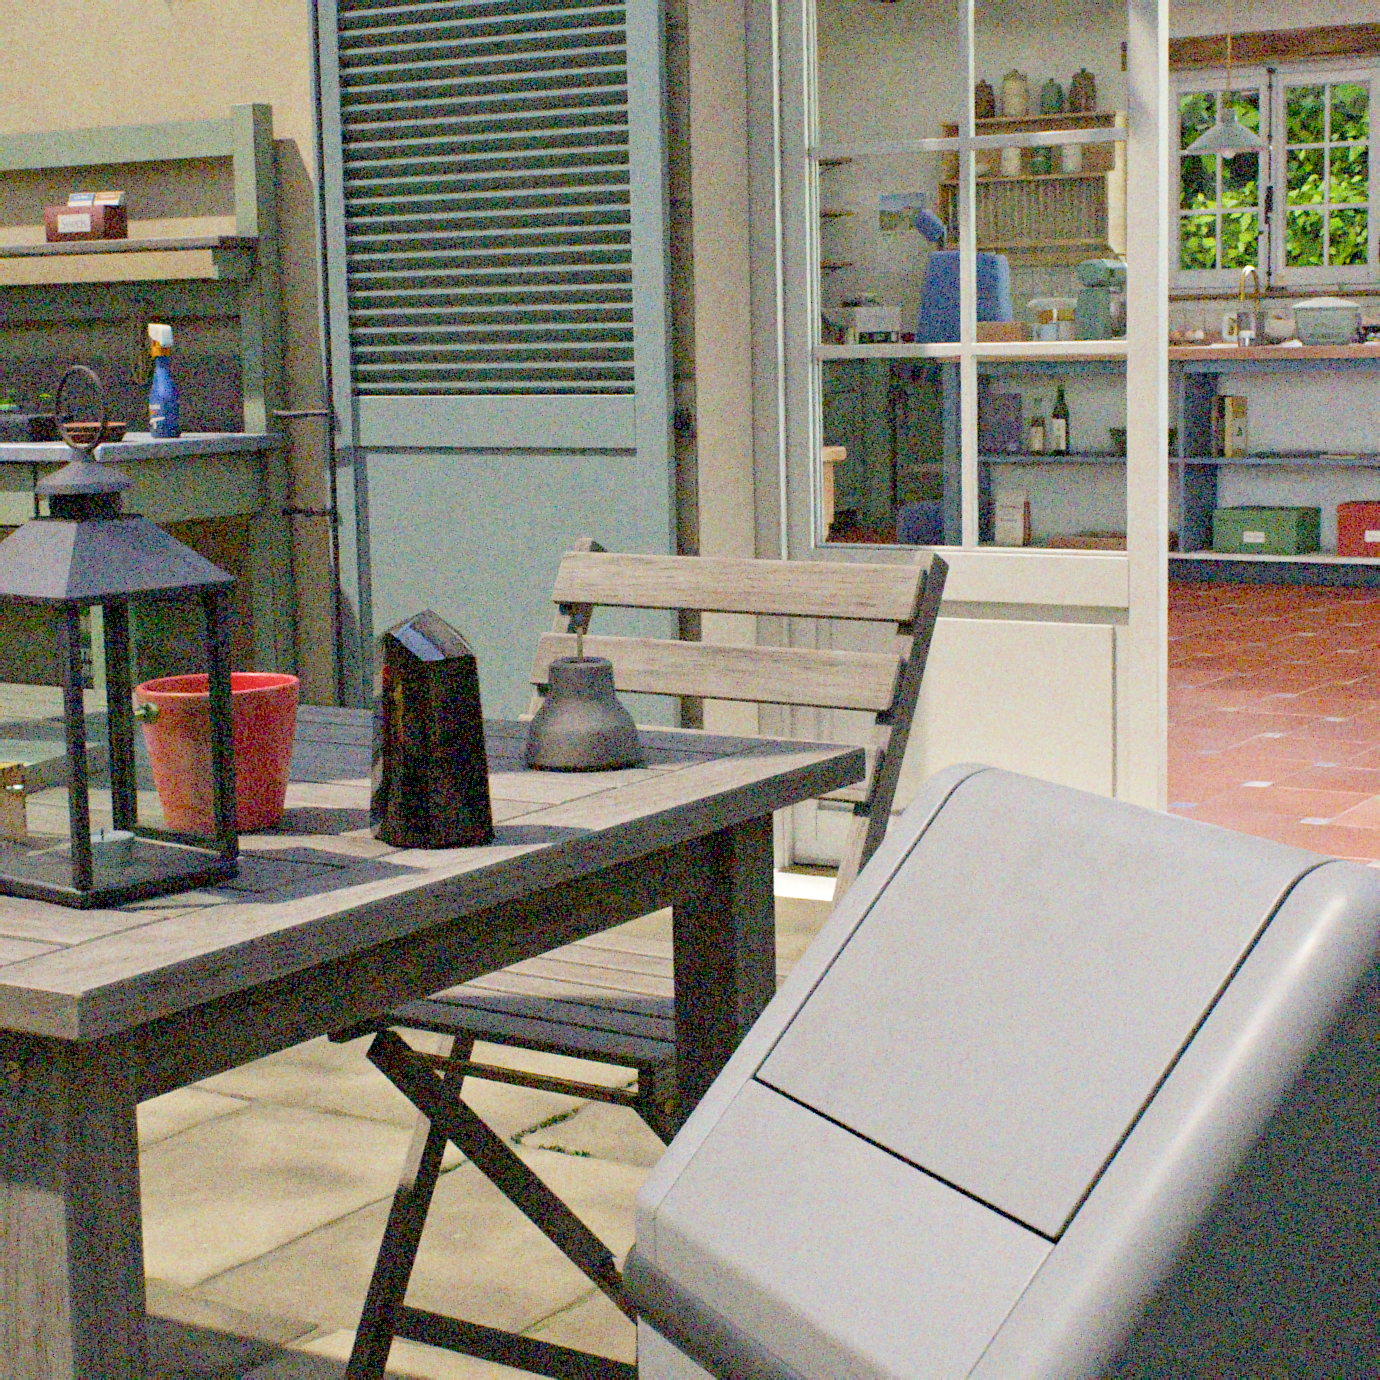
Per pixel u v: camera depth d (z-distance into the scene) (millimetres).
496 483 5152
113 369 5647
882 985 1238
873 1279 1104
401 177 5248
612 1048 2284
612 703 1994
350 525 5345
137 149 5541
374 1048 2482
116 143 5569
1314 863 1075
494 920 1788
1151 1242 1009
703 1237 1215
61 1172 1428
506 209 5126
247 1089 3787
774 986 2080
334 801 1874
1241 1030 1034
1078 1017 1114
